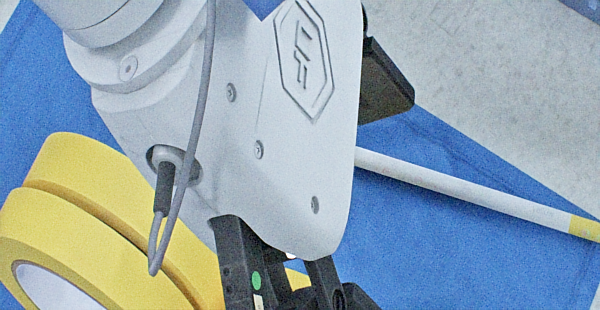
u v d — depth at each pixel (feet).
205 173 1.643
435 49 2.681
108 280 2.129
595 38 2.690
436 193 2.576
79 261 2.127
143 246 2.184
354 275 2.523
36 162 2.272
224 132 1.608
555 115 2.634
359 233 2.551
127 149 1.657
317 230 1.728
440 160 2.599
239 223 1.705
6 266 2.304
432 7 2.712
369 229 2.553
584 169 2.596
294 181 1.695
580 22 2.701
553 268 2.527
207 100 1.588
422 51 2.680
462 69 2.667
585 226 2.521
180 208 1.713
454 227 2.554
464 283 2.518
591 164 2.600
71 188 2.173
